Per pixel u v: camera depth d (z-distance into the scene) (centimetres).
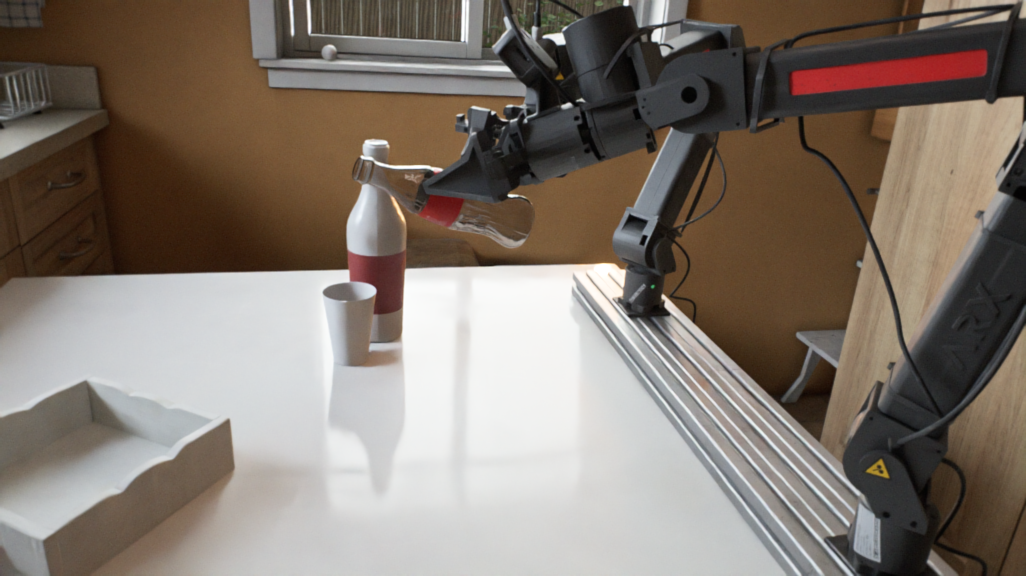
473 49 203.0
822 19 209.2
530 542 69.0
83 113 172.8
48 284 118.2
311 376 95.7
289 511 70.9
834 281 242.8
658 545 69.7
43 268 152.2
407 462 79.5
